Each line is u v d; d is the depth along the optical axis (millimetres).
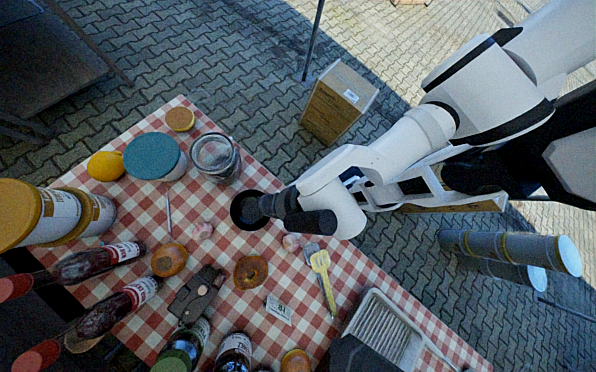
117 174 394
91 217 321
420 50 2335
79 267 240
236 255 438
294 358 380
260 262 421
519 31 152
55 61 969
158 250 376
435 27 2700
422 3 2841
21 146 949
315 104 1150
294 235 486
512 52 155
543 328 1500
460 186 402
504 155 295
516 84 148
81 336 219
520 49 151
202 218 443
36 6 1035
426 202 496
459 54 161
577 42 130
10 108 843
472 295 1403
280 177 1292
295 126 1445
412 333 469
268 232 473
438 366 472
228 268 425
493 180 324
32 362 156
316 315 440
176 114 460
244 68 1497
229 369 291
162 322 362
